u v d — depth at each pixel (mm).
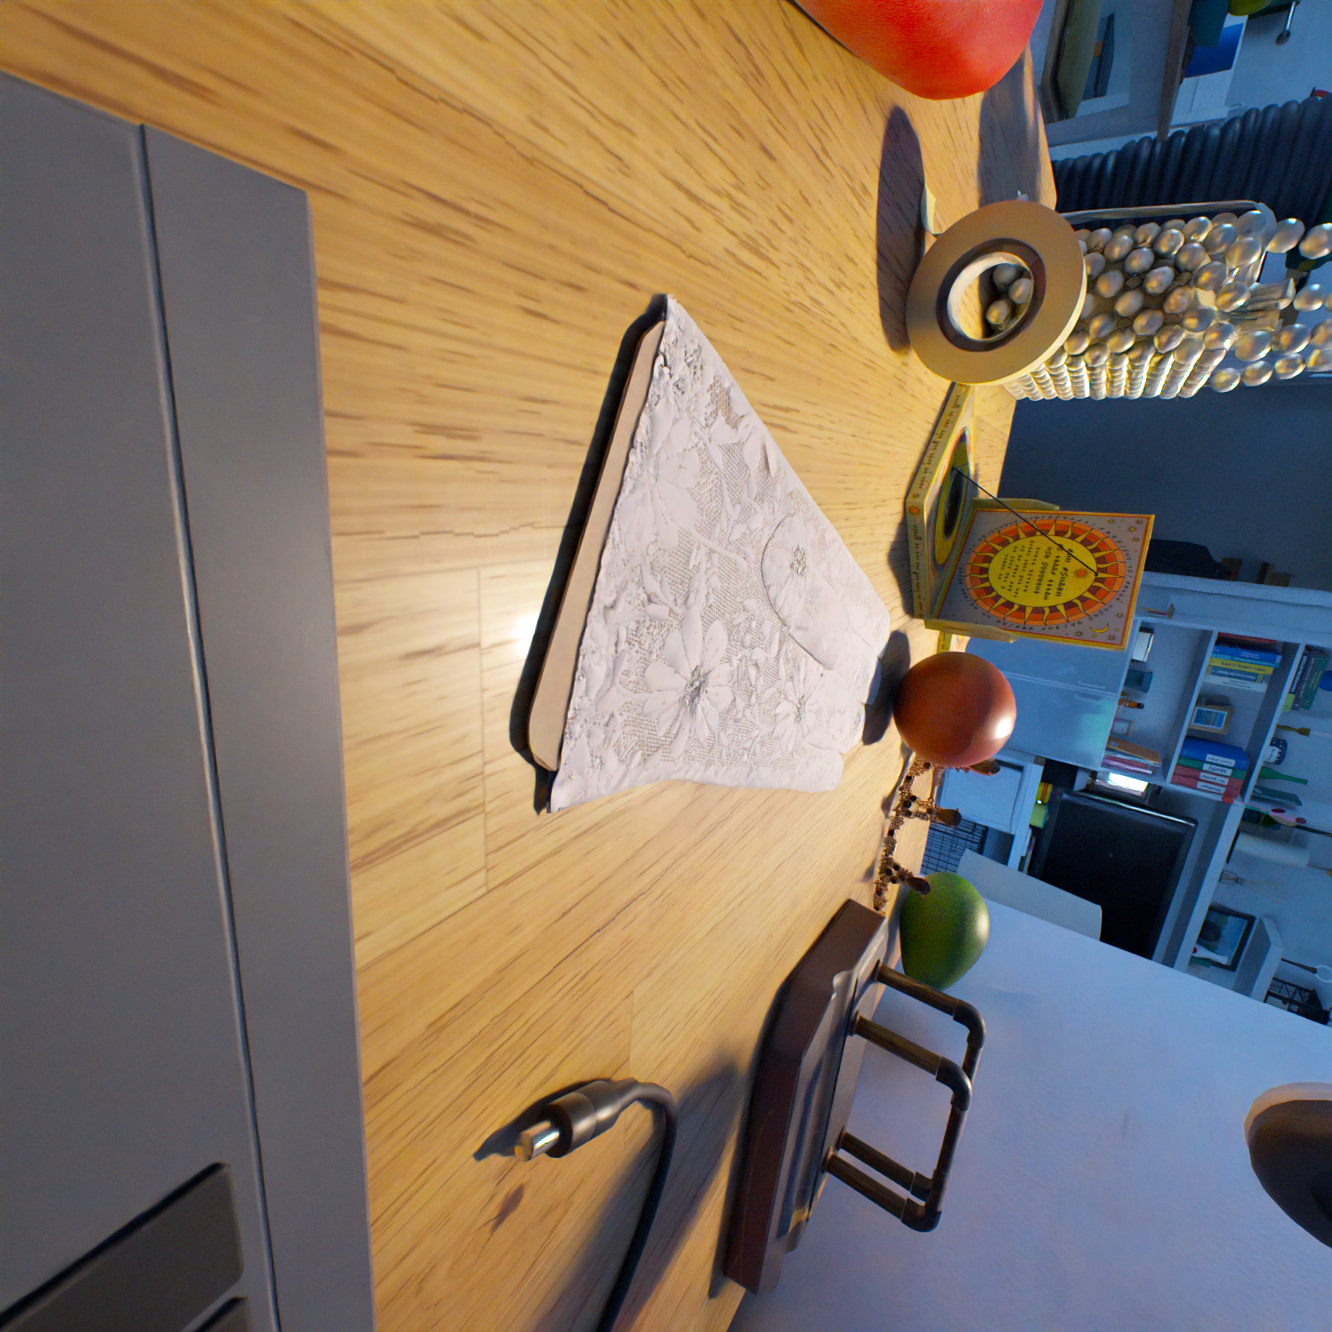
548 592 109
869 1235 408
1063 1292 385
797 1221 331
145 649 50
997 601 342
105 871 51
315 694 63
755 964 248
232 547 54
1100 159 2087
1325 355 351
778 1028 280
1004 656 3324
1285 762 2997
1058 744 3267
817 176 157
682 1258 250
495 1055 124
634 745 137
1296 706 2752
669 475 126
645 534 124
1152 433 4267
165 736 53
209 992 60
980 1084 517
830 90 153
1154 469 4299
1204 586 3034
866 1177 333
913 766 427
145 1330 60
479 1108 124
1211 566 4176
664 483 125
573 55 91
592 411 109
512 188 87
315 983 69
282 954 65
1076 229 2170
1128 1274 397
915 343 233
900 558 301
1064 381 386
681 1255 248
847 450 213
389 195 74
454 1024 113
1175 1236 419
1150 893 3266
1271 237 294
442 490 88
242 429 53
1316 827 2999
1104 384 390
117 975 53
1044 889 852
